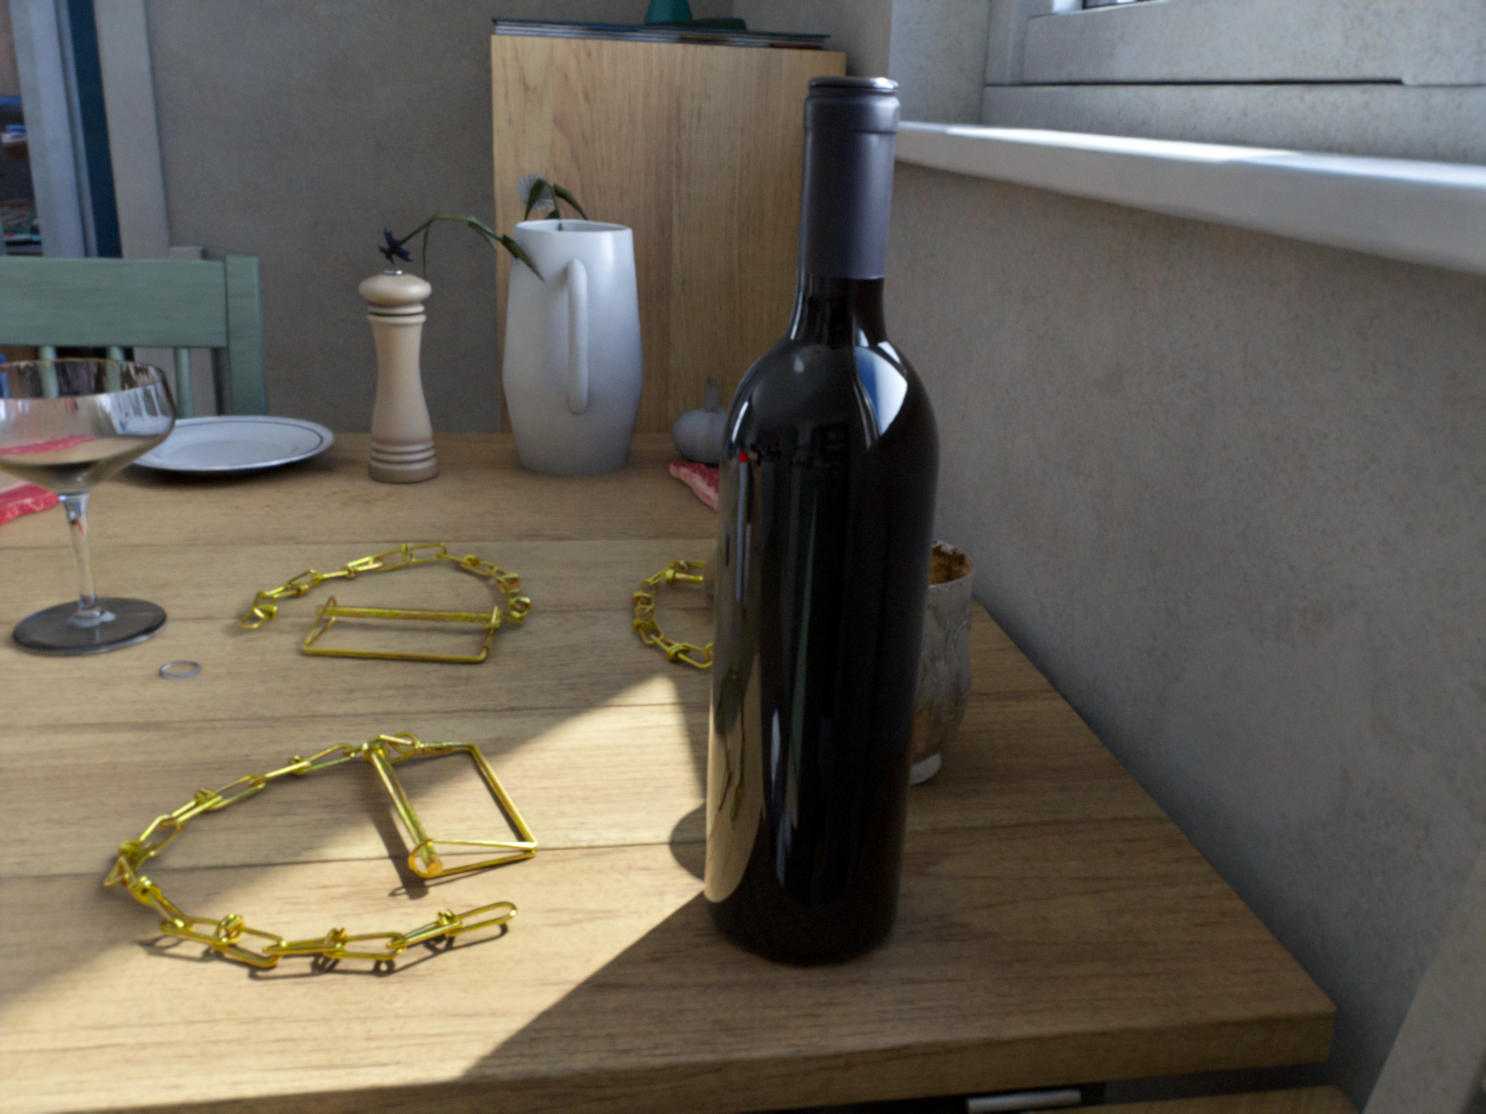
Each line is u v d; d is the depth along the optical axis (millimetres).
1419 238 382
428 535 895
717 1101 426
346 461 1061
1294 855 536
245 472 1011
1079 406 737
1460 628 438
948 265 961
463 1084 408
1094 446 718
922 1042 432
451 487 1004
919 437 415
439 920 471
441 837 537
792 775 440
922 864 533
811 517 409
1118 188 574
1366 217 405
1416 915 462
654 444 1153
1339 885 506
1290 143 677
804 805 443
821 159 398
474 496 985
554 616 767
